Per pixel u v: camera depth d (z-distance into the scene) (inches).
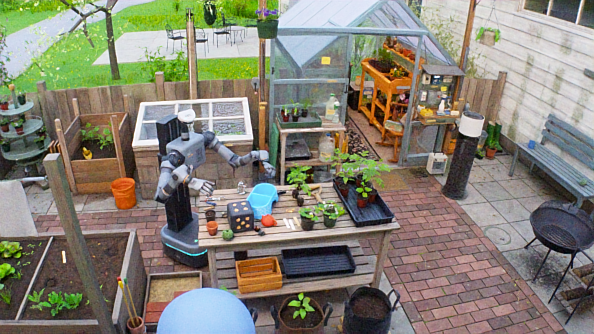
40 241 105.64
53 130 179.71
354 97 255.34
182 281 121.77
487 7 220.52
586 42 152.76
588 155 157.78
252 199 107.34
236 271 110.89
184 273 122.45
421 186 179.49
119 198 152.75
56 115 176.52
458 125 197.96
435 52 187.15
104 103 178.78
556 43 171.05
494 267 132.11
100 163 158.31
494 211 162.89
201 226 98.79
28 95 168.89
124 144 165.46
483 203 168.28
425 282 126.23
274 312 93.15
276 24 132.38
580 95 159.84
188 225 133.31
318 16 193.59
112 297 90.19
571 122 166.86
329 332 108.55
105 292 91.42
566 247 113.06
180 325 61.36
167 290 117.97
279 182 178.77
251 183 168.16
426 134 210.27
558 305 114.80
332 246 122.81
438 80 172.42
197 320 61.56
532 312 112.95
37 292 88.57
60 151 155.82
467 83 208.26
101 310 73.89
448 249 141.30
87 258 68.25
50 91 170.44
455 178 167.60
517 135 206.40
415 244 143.48
